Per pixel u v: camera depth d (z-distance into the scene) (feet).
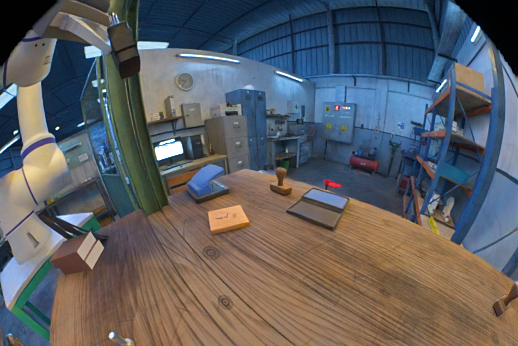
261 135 9.141
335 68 10.678
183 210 1.270
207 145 8.128
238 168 8.357
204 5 6.748
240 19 10.008
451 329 0.311
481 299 0.313
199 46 15.454
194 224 1.086
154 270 0.748
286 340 0.471
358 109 11.153
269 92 9.583
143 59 3.898
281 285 0.662
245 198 1.374
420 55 4.460
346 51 8.827
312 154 17.199
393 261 0.692
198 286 0.672
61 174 1.011
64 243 0.700
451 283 0.481
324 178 11.061
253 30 12.510
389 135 10.357
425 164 3.983
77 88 12.993
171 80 5.343
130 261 0.799
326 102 12.372
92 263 0.745
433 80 4.141
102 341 0.403
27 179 0.605
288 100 11.175
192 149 6.662
